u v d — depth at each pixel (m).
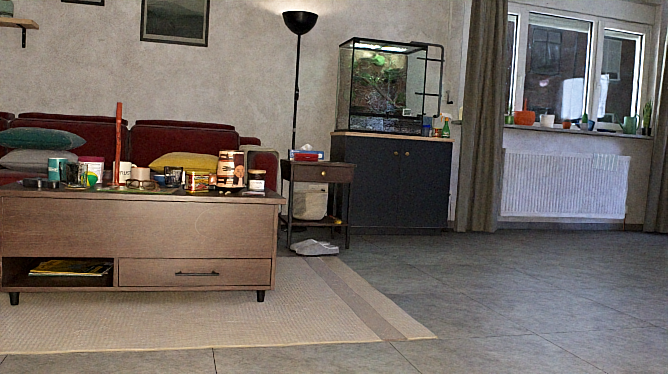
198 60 4.219
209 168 3.223
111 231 2.084
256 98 4.365
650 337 2.117
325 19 4.459
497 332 2.097
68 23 3.947
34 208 2.003
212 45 4.238
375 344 1.901
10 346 1.654
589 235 4.951
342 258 3.333
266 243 2.251
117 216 2.085
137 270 2.122
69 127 3.509
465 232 4.713
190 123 3.843
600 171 5.187
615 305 2.573
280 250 3.468
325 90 4.510
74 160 3.059
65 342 1.721
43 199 2.009
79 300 2.164
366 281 2.770
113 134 3.588
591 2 5.213
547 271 3.277
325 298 2.420
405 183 4.266
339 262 3.185
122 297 2.245
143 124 3.752
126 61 4.079
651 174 5.180
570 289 2.851
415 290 2.668
